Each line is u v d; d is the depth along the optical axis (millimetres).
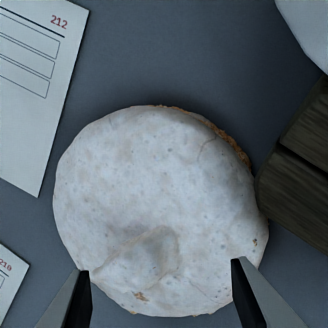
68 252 217
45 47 191
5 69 200
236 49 168
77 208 185
